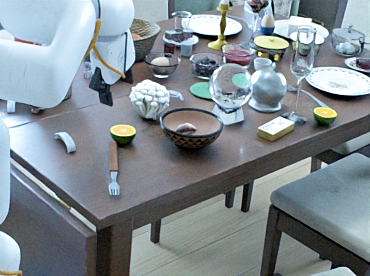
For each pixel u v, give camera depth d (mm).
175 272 2526
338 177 2218
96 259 1617
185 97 1964
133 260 2567
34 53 1017
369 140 2509
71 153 1649
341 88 2091
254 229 2795
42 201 1528
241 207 2898
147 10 2744
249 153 1714
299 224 2074
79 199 1485
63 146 1675
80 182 1543
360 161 2319
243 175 1787
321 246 2033
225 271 2553
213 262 2593
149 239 2685
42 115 1805
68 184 1532
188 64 2173
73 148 1653
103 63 1482
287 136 1807
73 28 1052
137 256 2589
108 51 1477
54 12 1070
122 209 1466
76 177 1560
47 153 1640
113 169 1579
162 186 1555
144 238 2688
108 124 1789
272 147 1750
